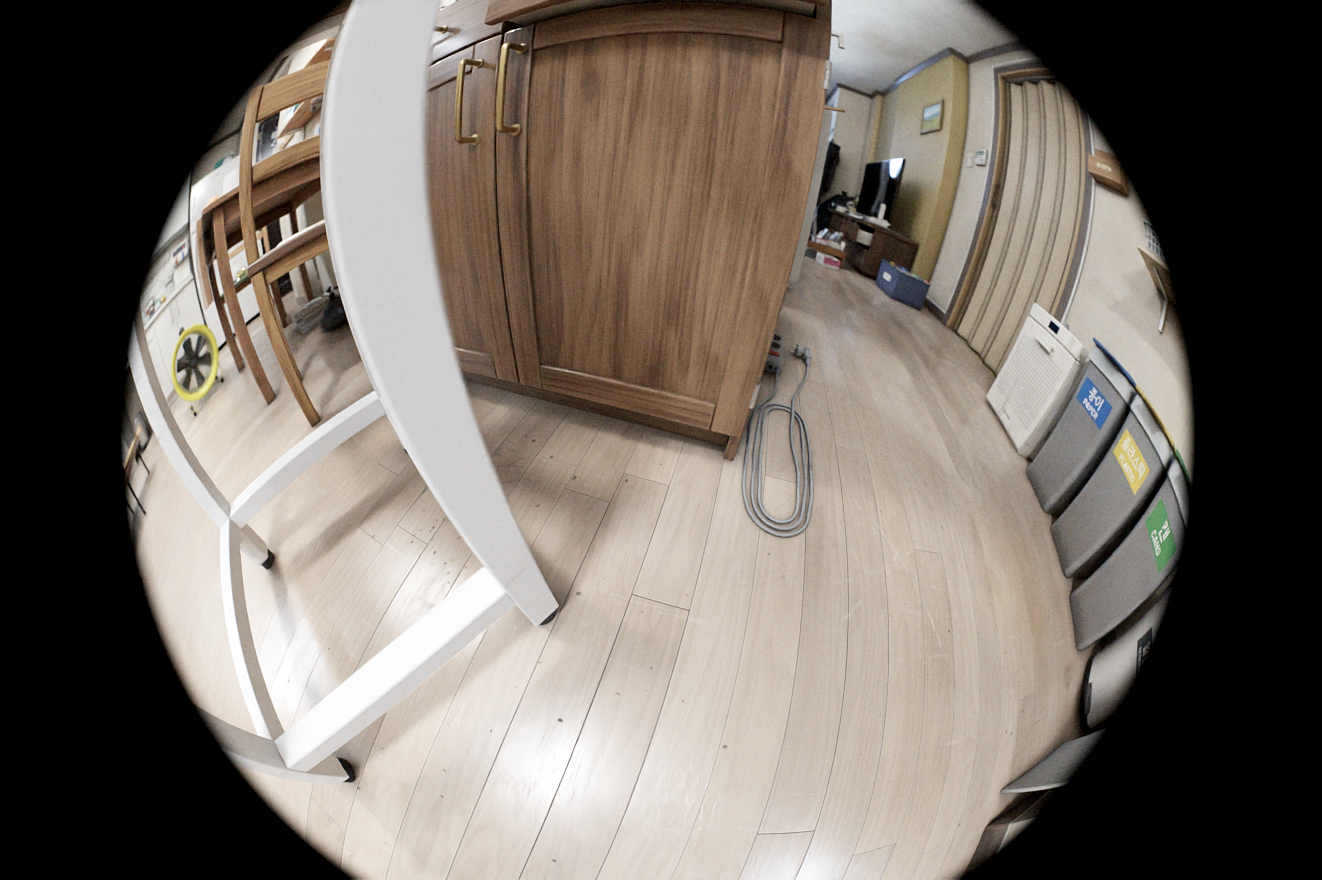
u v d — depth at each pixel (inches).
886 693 11.11
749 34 5.92
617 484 20.30
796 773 8.72
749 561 17.16
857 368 34.86
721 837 6.46
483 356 21.38
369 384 25.53
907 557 17.27
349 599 11.83
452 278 17.86
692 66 7.80
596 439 22.90
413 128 2.24
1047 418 22.13
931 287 69.38
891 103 66.48
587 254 15.15
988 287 46.77
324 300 38.08
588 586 15.47
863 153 103.59
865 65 52.38
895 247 70.84
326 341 32.51
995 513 19.92
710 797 8.16
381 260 3.10
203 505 5.09
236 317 13.30
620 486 20.22
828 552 17.67
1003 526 18.79
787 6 4.29
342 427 14.47
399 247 3.23
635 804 7.84
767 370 31.19
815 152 9.12
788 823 6.65
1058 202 15.30
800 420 26.45
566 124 10.60
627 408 20.92
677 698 11.78
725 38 6.43
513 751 8.95
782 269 13.00
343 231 2.38
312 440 12.90
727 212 12.21
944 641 12.64
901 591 15.53
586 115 10.20
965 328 56.87
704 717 11.13
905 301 66.34
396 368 4.13
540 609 12.33
